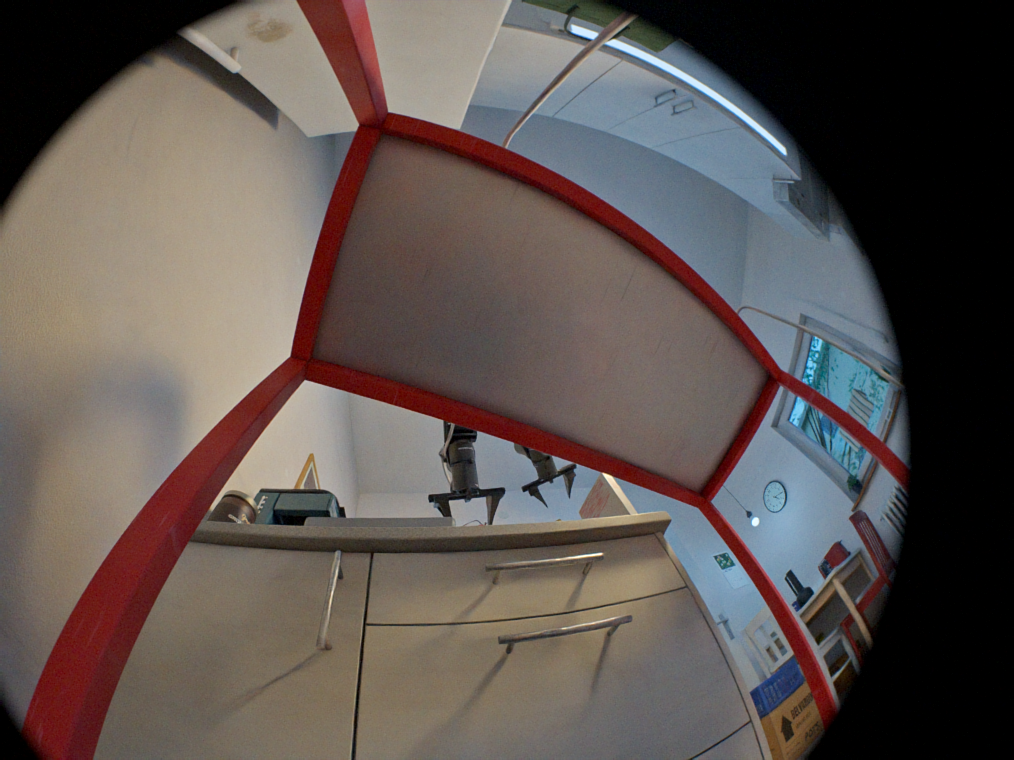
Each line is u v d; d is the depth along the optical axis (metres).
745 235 1.543
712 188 1.394
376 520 0.621
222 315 0.731
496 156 0.279
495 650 0.407
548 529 0.564
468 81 0.478
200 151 0.445
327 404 1.849
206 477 0.196
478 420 0.462
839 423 0.255
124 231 0.333
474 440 0.781
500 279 0.385
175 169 0.396
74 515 0.306
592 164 1.496
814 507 1.266
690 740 0.232
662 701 0.296
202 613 0.430
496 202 0.331
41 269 0.189
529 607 0.464
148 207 0.369
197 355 0.644
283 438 1.208
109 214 0.282
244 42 0.208
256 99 0.556
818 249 0.831
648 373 0.448
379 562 0.548
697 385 0.455
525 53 0.511
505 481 2.844
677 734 0.247
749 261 1.630
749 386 0.449
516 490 2.899
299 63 0.340
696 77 0.323
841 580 0.693
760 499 1.880
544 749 0.279
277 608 0.458
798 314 1.263
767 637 1.023
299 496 0.904
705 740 0.222
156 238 0.423
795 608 0.977
